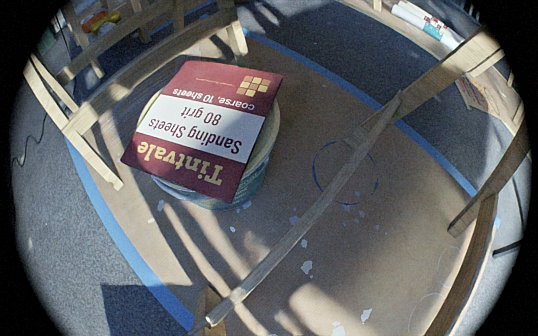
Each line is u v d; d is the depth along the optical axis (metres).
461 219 0.492
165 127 0.422
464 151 0.699
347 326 0.473
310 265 0.545
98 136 0.705
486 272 0.490
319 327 0.476
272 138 0.426
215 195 0.367
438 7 1.478
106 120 0.736
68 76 0.560
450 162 0.675
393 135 0.712
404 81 0.838
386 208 0.607
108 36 0.603
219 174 0.382
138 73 0.514
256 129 0.419
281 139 0.696
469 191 0.625
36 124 0.757
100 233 0.560
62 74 0.531
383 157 0.676
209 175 0.381
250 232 0.581
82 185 0.623
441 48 1.027
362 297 0.505
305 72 0.824
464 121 0.768
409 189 0.631
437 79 0.335
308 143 0.691
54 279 0.471
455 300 0.279
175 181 0.376
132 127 0.718
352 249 0.561
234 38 0.682
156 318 0.472
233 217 0.597
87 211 0.586
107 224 0.573
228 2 0.579
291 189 0.630
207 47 0.896
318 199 0.345
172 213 0.597
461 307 0.251
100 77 0.847
